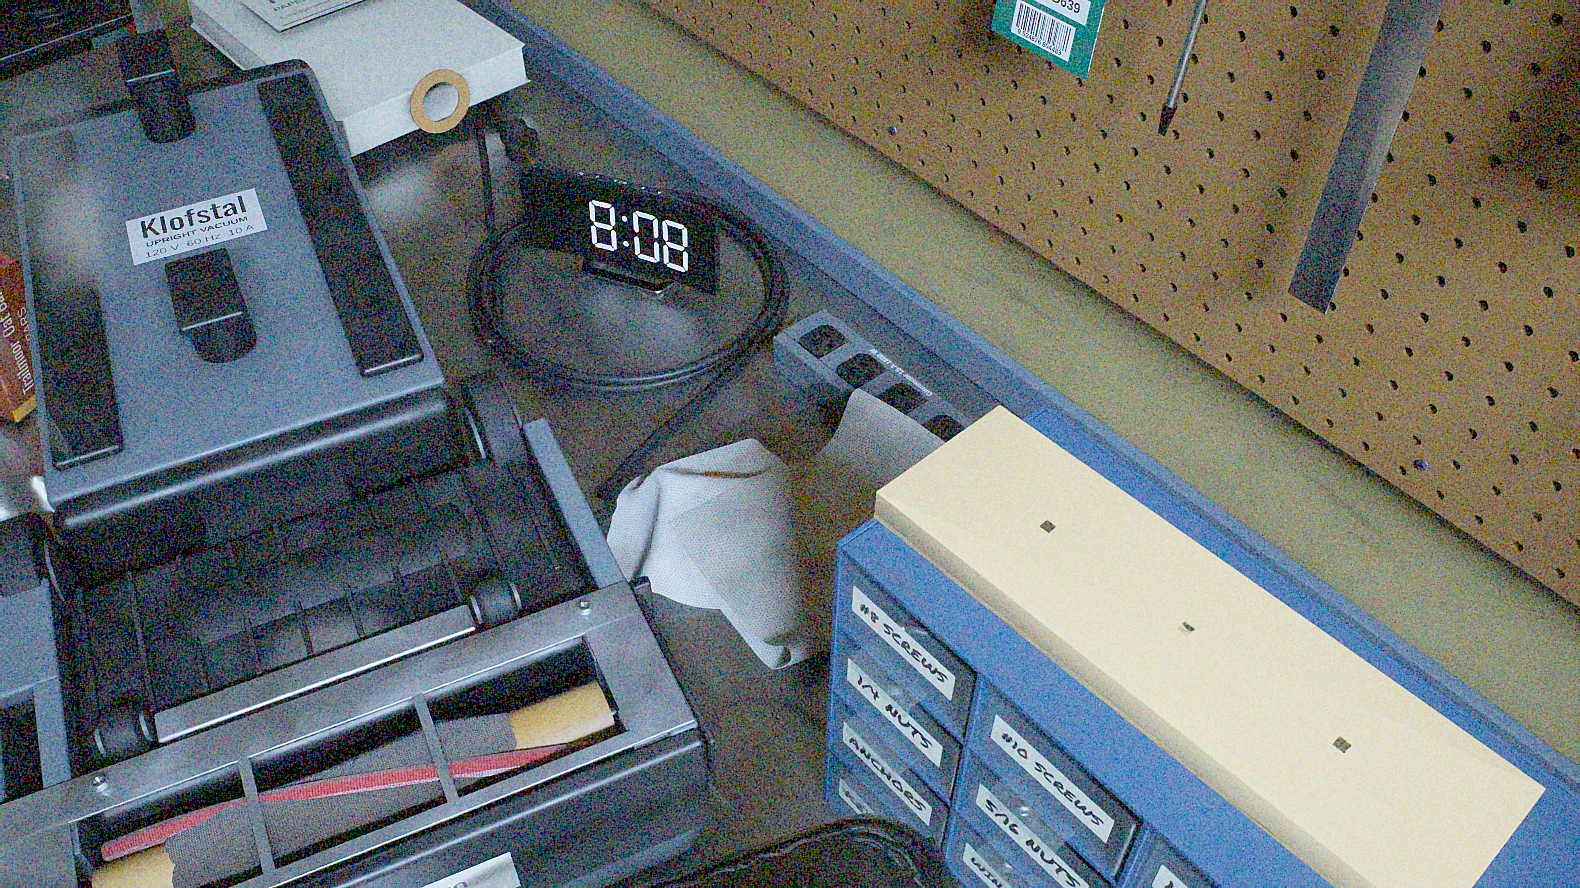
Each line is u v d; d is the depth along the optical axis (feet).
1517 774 1.740
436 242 3.965
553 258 3.912
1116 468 2.211
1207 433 3.009
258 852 2.137
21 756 2.380
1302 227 2.437
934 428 3.271
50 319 3.006
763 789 2.710
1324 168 2.338
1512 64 1.983
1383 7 2.105
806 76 3.418
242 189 3.403
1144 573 1.977
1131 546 2.013
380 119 4.147
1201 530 2.117
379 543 2.645
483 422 2.799
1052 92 2.770
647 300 3.781
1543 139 2.000
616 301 3.777
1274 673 1.853
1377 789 1.726
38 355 2.959
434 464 2.963
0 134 4.382
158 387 2.888
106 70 4.665
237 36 4.450
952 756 2.291
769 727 2.812
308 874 2.116
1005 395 3.463
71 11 4.890
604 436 3.406
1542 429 2.238
